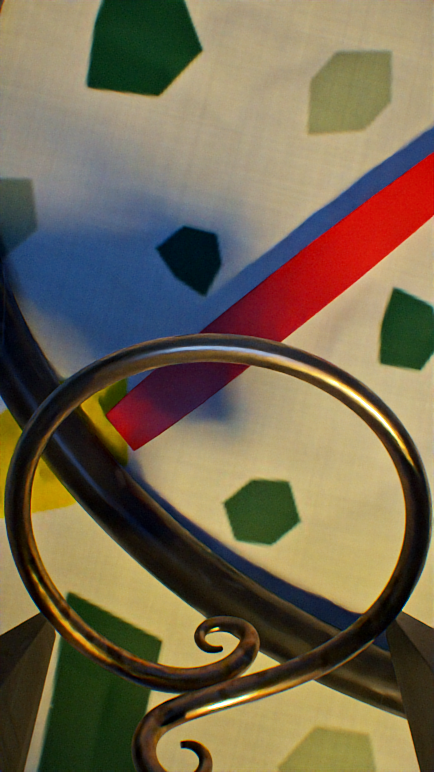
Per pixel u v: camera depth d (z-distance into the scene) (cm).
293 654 15.8
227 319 17.3
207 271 17.8
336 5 18.6
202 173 18.1
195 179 18.0
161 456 17.4
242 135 18.2
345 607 17.3
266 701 17.0
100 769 16.7
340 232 17.5
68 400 10.1
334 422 17.7
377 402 10.0
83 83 18.1
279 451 17.5
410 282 18.1
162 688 12.3
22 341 16.2
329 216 18.1
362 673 15.8
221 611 15.8
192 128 18.1
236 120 18.2
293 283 17.3
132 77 18.2
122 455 17.3
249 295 17.3
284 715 17.0
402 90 18.5
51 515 17.1
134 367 9.8
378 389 17.8
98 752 16.7
